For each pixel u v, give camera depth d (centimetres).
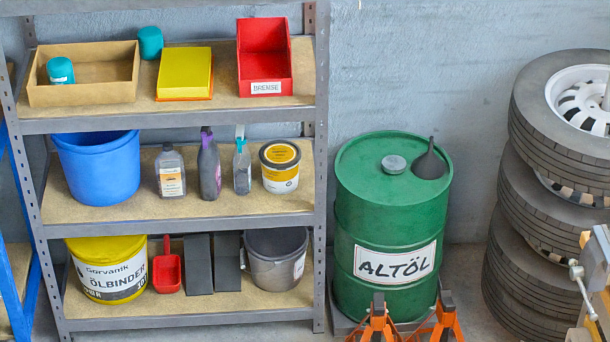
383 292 302.3
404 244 302.7
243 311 318.3
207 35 295.3
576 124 275.0
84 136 302.5
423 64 308.8
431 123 324.4
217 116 265.7
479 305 337.1
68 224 287.3
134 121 264.3
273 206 294.5
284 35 284.1
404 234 299.9
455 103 319.7
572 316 297.9
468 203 349.3
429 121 323.8
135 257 310.5
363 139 318.6
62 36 290.8
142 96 270.1
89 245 306.7
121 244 307.3
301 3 290.9
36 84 273.1
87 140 303.9
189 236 331.7
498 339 324.9
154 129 316.2
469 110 322.0
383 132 319.6
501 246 306.1
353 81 311.0
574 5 298.9
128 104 267.1
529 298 301.5
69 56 281.3
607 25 304.8
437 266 322.7
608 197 287.5
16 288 319.6
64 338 322.8
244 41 284.2
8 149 307.0
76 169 283.3
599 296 235.7
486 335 326.3
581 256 216.2
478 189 345.3
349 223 305.6
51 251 347.0
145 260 319.1
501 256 307.4
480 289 343.1
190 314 317.0
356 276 316.9
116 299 317.8
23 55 293.6
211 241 344.3
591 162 260.4
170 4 242.1
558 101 292.1
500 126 327.5
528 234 288.8
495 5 296.7
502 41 305.4
